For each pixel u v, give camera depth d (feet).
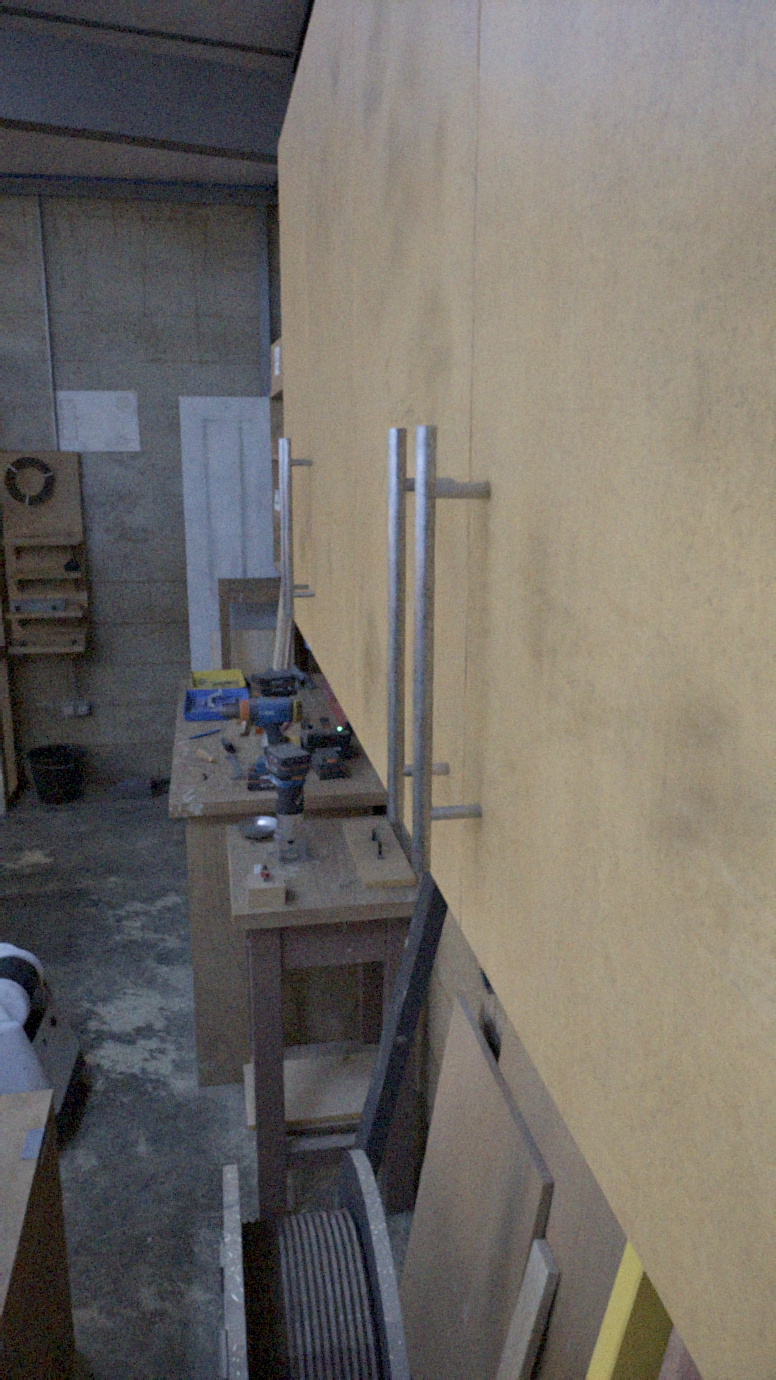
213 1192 8.263
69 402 16.639
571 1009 1.506
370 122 2.862
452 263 2.020
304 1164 7.822
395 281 2.599
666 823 1.163
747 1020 1.001
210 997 9.415
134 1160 8.630
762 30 0.905
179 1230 7.862
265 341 16.829
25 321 16.242
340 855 8.074
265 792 9.050
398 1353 2.804
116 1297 7.242
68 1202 8.149
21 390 16.469
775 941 0.944
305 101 4.406
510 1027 5.326
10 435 16.598
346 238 3.395
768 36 0.896
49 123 11.186
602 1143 1.403
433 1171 6.156
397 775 2.201
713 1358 1.101
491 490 1.812
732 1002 1.029
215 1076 9.617
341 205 3.477
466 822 2.092
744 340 0.956
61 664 17.615
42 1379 5.647
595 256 1.301
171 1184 8.351
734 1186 1.040
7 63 10.978
